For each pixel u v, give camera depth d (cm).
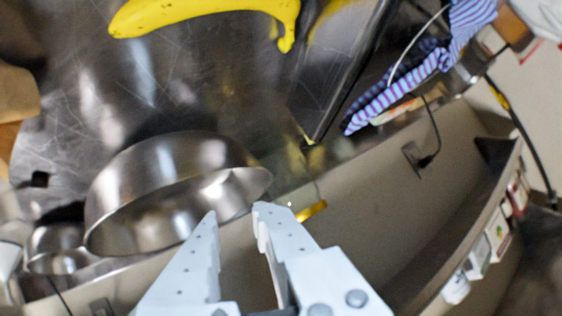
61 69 10.9
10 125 9.0
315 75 22.8
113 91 16.5
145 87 18.6
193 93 23.3
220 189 40.8
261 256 45.9
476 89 75.7
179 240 37.9
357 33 15.2
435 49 20.8
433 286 29.4
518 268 49.7
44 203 20.0
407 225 53.5
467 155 68.2
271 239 8.2
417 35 16.3
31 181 14.6
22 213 17.3
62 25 8.5
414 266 44.5
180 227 38.9
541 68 41.5
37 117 11.9
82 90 13.9
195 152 20.2
